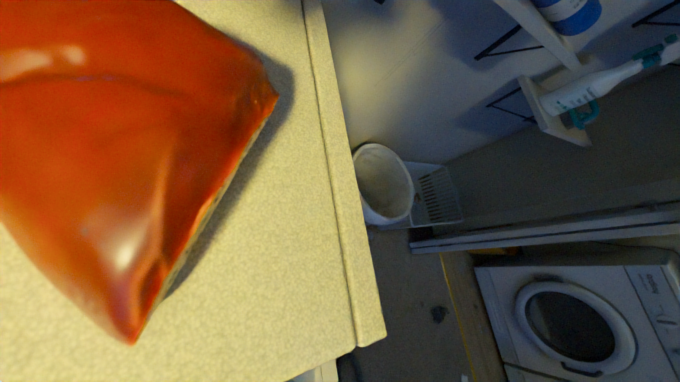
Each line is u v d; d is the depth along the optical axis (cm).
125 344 5.9
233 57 7.0
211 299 8.9
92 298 5.0
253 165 11.6
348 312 11.6
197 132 5.8
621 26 59.9
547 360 132.1
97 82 5.1
